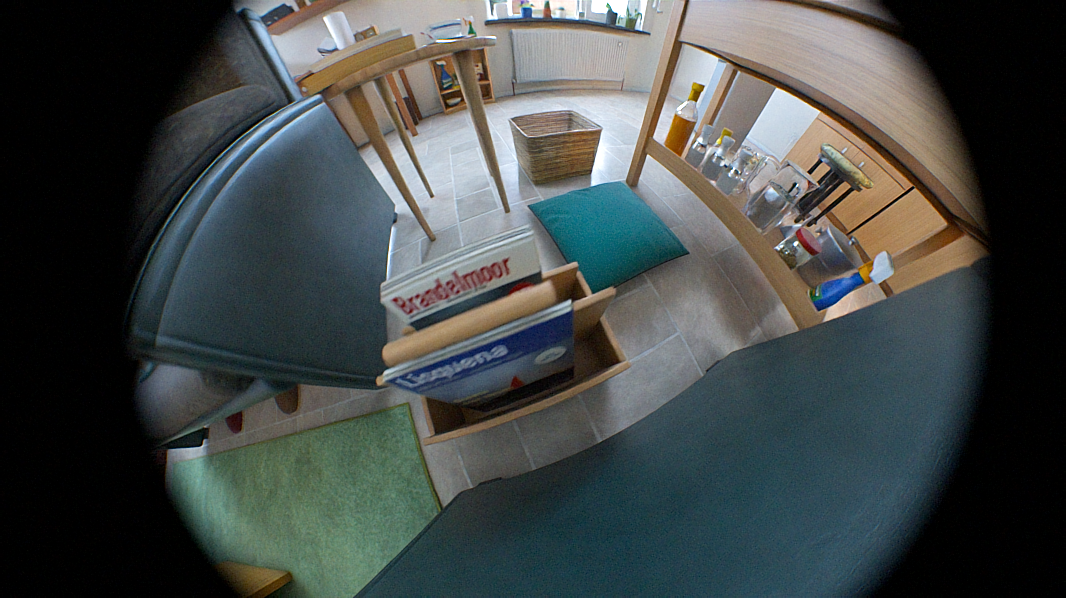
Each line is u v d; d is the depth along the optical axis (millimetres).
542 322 183
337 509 233
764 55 153
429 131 1173
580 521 137
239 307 105
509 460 364
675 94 1922
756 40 145
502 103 1413
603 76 1586
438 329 151
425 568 91
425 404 275
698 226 678
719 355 462
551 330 202
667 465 172
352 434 338
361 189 449
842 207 735
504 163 842
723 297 542
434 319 260
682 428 236
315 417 346
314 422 338
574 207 543
